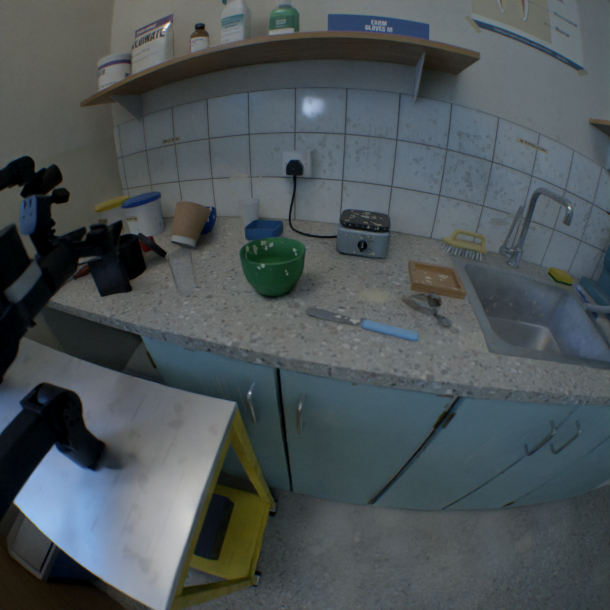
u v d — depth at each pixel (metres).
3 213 0.426
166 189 0.896
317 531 0.860
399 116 0.597
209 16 0.448
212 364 0.471
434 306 0.511
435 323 0.472
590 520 0.584
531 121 0.471
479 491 0.640
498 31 0.315
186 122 0.714
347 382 0.415
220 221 0.892
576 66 0.258
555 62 0.294
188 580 0.636
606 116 0.309
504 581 0.537
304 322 0.469
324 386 0.433
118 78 0.505
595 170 0.445
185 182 0.866
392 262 0.655
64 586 0.324
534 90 0.400
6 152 0.350
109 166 0.818
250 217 0.803
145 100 0.672
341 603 0.605
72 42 0.326
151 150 0.796
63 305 0.512
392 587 0.642
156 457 0.322
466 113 0.530
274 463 0.727
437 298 0.513
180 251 0.703
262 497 0.739
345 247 0.661
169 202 0.930
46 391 0.238
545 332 0.696
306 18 0.445
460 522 0.824
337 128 0.664
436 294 0.516
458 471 0.556
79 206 0.741
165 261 0.658
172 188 0.889
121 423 0.356
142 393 0.408
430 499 0.727
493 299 0.719
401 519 0.880
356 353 0.414
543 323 0.708
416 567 0.698
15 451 0.152
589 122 0.363
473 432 0.436
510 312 0.726
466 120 0.544
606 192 0.465
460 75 0.467
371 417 0.462
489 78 0.439
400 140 0.643
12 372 0.392
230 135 0.731
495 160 0.587
